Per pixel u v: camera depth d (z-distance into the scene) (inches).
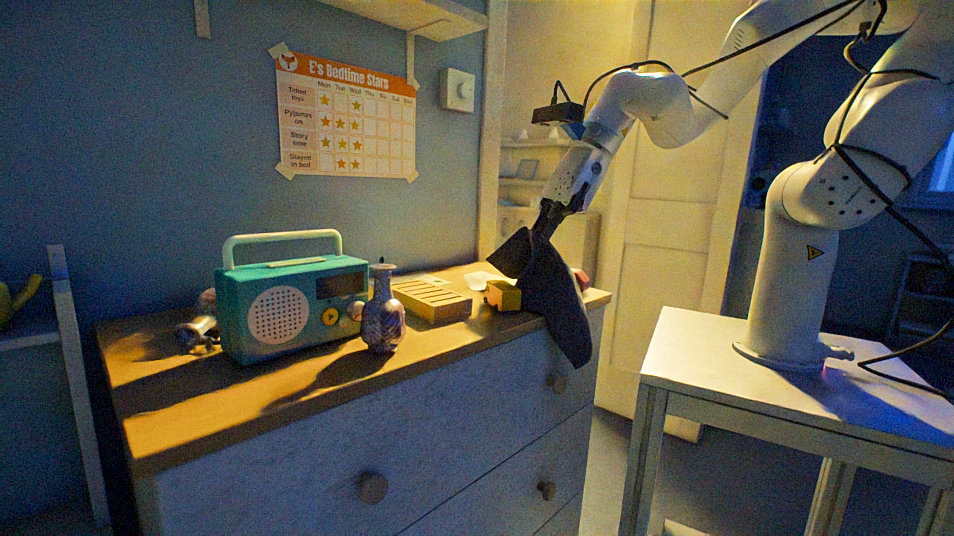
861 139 20.21
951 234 110.23
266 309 18.69
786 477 58.62
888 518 52.00
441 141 39.09
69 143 21.73
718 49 56.07
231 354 19.37
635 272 67.28
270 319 18.90
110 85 22.43
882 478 59.31
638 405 24.18
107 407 24.87
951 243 110.42
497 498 27.88
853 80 119.78
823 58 123.72
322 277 20.52
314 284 20.26
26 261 21.40
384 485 18.87
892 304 119.78
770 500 54.13
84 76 21.67
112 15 22.00
